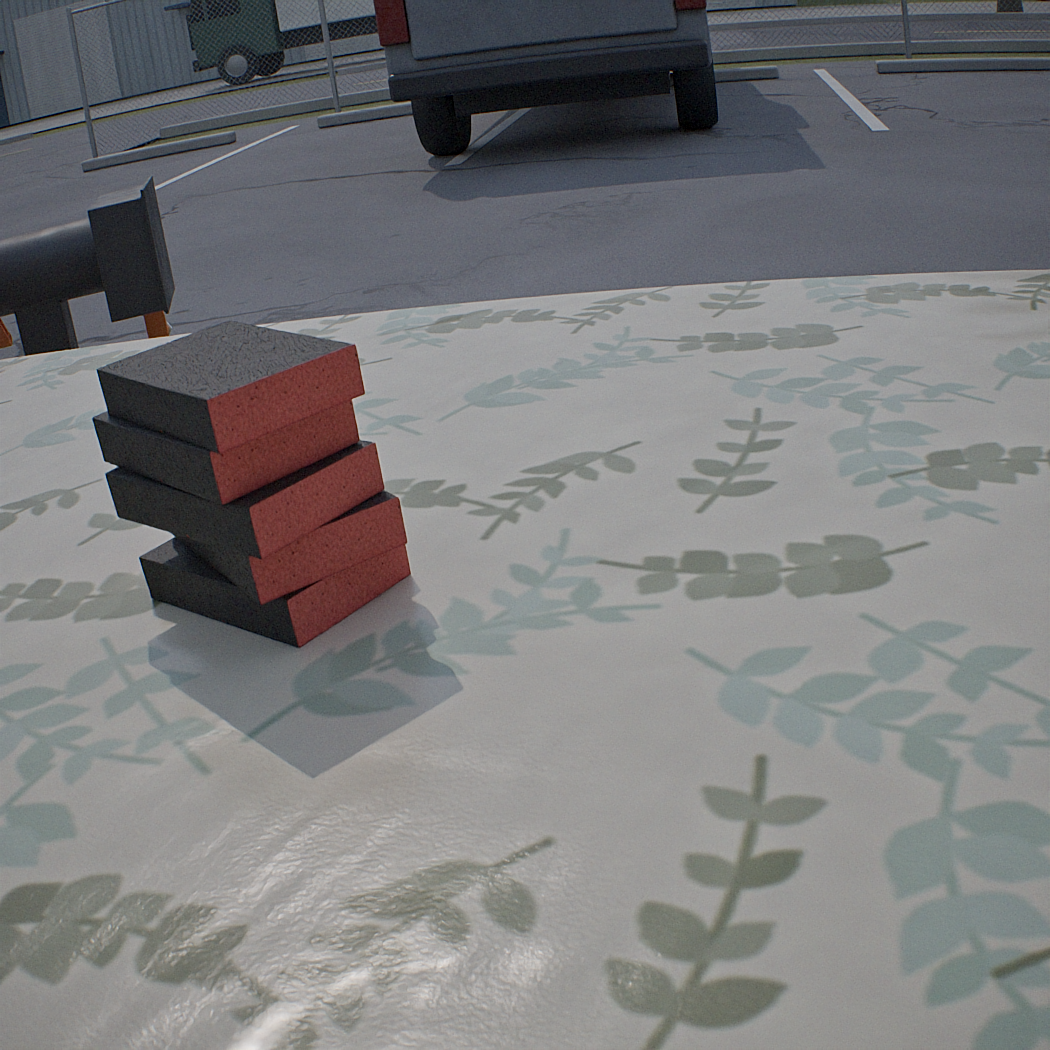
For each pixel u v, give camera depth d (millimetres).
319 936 330
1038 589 444
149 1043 296
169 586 525
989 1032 263
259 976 317
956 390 643
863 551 492
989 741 366
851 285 856
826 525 517
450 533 561
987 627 426
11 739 444
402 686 447
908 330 747
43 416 837
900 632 432
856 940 300
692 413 658
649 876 336
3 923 345
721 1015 285
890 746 373
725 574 491
